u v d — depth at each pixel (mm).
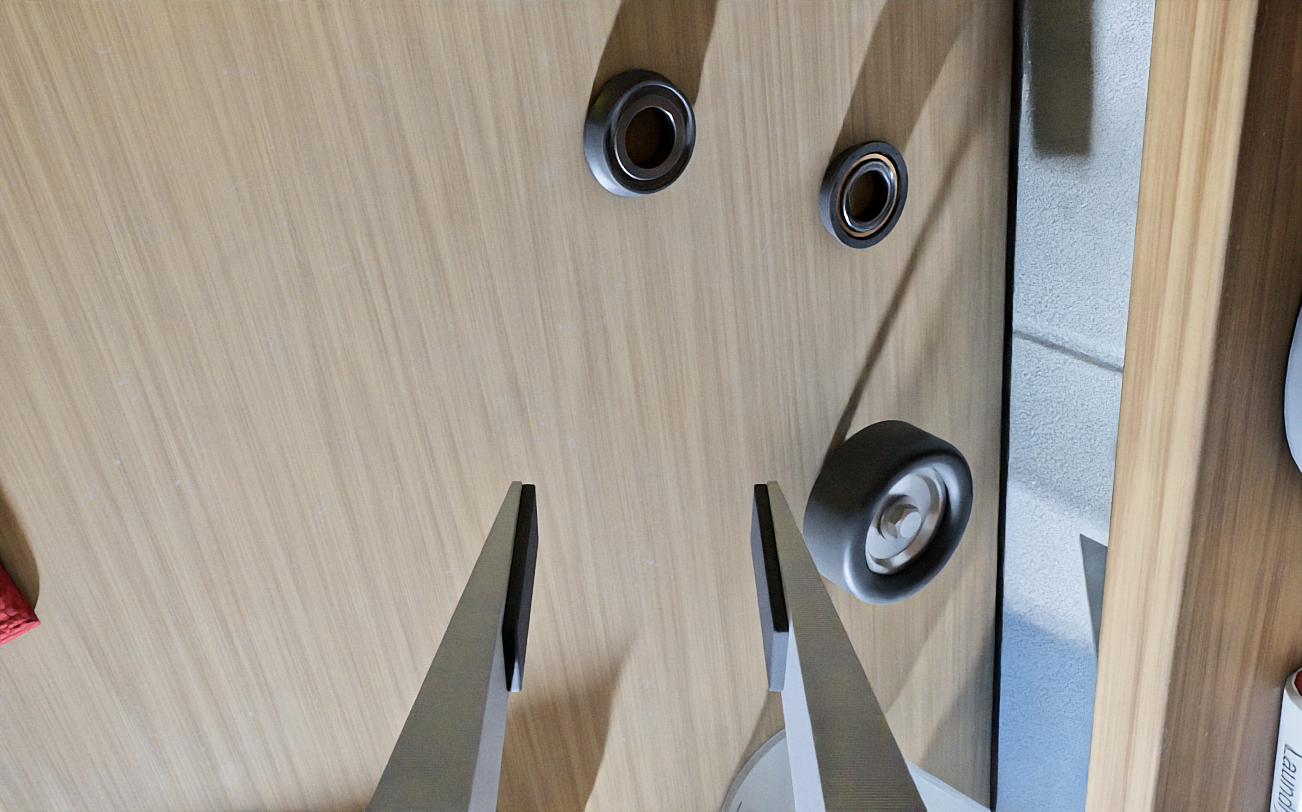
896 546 398
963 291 428
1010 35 395
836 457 381
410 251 298
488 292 315
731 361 375
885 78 370
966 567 493
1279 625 277
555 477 350
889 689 492
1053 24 390
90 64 242
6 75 235
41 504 268
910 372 427
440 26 282
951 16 377
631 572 382
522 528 166
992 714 550
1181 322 216
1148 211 213
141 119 252
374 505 318
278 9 259
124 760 302
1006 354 465
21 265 248
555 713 385
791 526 165
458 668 139
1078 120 396
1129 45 370
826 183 368
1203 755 278
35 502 267
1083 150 399
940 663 507
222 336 278
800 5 341
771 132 351
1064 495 467
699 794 444
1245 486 241
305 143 273
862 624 465
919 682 503
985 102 400
